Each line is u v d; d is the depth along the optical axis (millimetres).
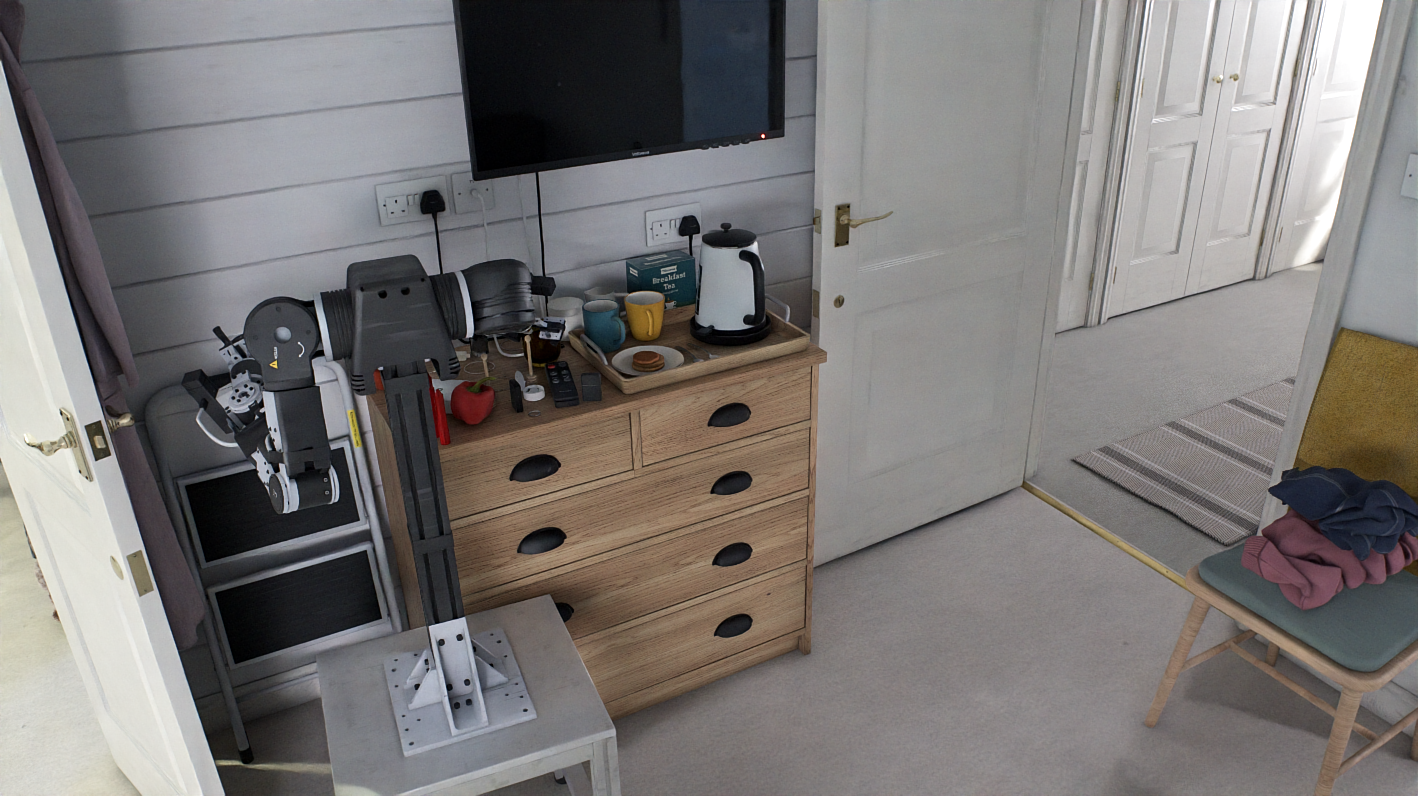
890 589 2797
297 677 2404
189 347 2022
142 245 1911
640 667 2306
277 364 1386
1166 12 3971
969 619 2674
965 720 2346
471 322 1483
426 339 1453
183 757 1733
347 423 2204
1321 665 1876
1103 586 2785
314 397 1427
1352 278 2160
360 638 2462
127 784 2203
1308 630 1911
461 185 2163
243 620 2179
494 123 2012
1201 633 2596
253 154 1947
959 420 2968
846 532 2890
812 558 2441
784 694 2438
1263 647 2539
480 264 1496
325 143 2004
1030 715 2354
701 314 2244
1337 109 4766
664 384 2064
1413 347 2034
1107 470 3326
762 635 2460
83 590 1811
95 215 1855
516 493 1975
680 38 2134
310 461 1456
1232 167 4535
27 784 2200
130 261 1911
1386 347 2062
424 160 2112
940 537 3016
